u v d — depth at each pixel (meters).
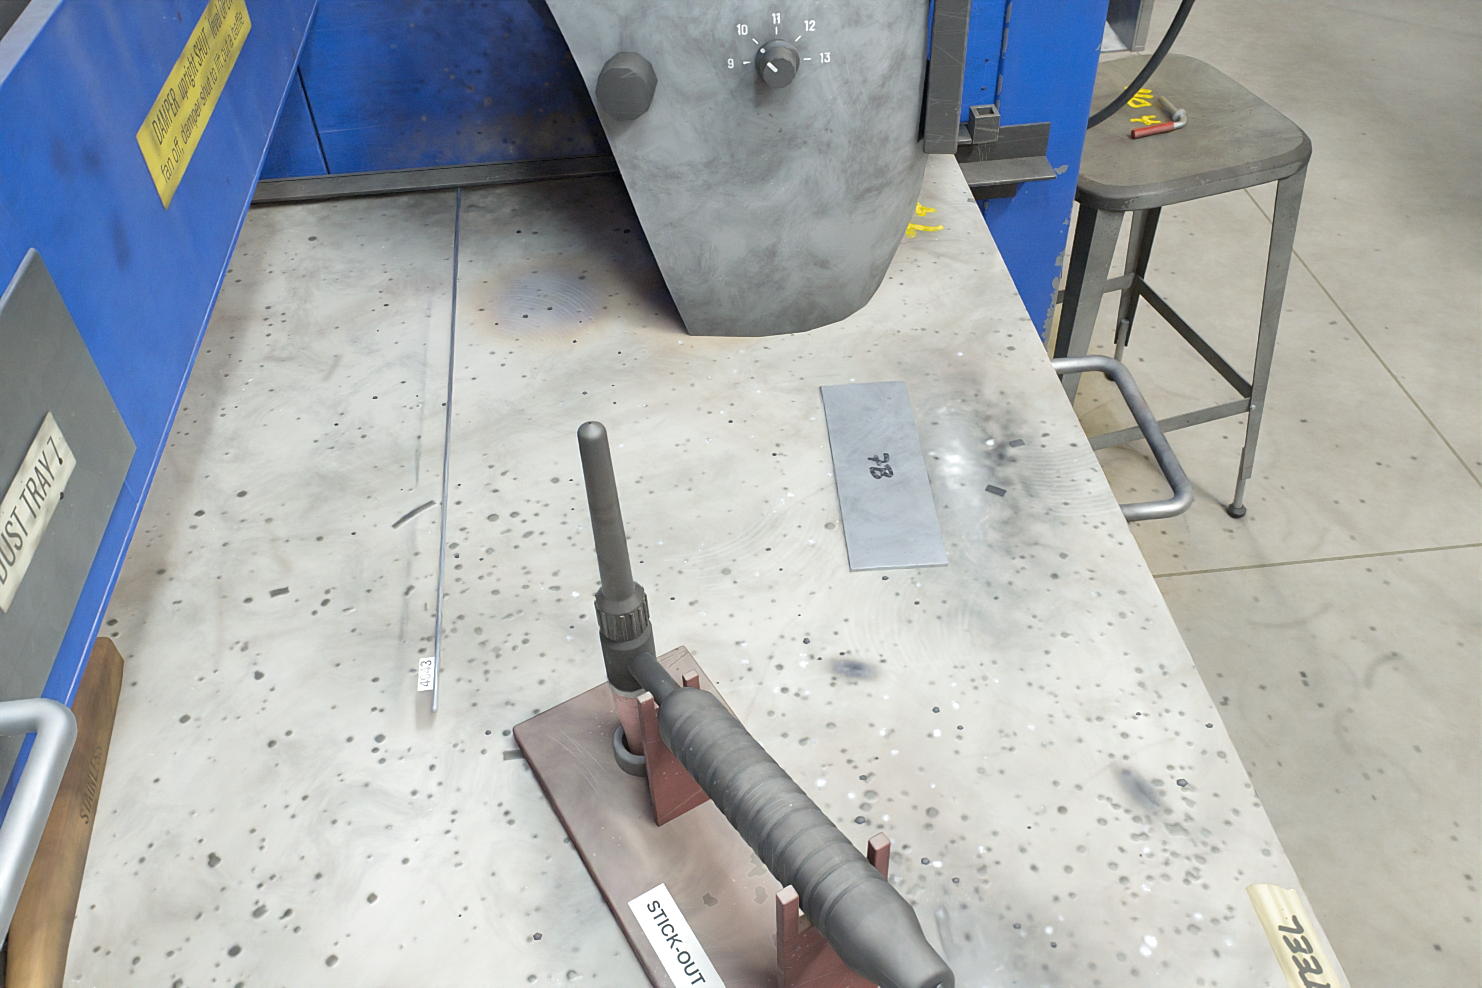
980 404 0.727
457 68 0.886
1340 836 1.521
